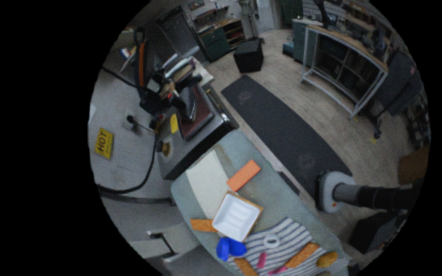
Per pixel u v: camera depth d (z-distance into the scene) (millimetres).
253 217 195
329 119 1212
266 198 250
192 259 154
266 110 1395
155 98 579
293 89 1466
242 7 1323
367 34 439
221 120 378
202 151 415
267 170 279
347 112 1196
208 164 307
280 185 259
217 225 192
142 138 407
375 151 901
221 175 288
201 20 1327
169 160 358
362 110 1004
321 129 1186
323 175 884
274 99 1441
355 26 504
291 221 212
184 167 398
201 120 373
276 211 232
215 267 182
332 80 1382
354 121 1129
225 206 214
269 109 1394
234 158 304
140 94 375
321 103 1313
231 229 196
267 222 222
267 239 182
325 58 1351
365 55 426
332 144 1096
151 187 301
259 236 205
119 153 179
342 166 972
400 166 566
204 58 2326
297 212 221
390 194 144
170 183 459
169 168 344
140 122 434
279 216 225
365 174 848
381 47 245
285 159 1135
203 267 143
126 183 156
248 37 2544
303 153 1123
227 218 215
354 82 1036
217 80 1849
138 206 154
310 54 1293
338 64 1044
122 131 238
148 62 275
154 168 401
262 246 189
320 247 150
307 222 203
